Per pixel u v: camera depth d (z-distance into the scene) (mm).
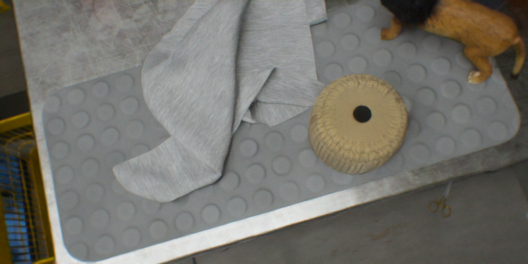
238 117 408
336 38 432
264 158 408
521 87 415
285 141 411
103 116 426
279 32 427
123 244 397
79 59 446
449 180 401
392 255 1150
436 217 1165
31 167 1258
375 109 338
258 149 411
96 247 398
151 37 447
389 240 1159
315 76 422
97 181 412
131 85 432
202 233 400
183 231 397
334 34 433
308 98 408
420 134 405
